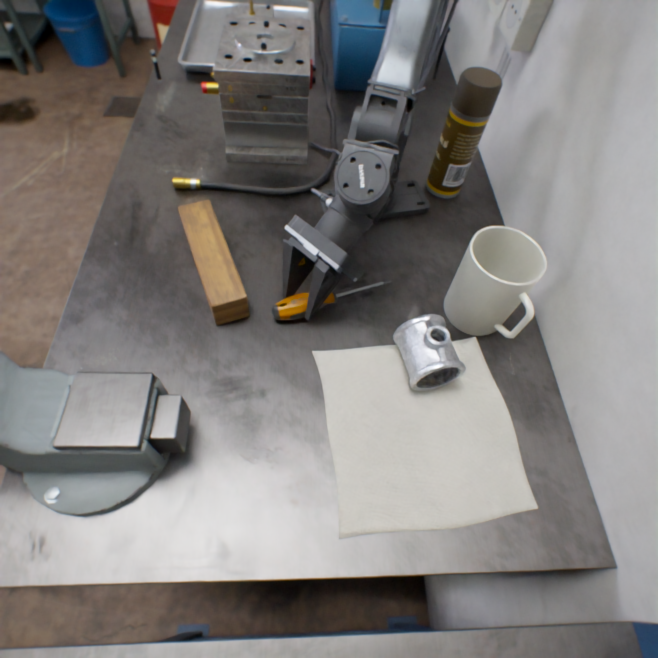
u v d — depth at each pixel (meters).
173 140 0.821
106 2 2.488
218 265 0.603
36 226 1.774
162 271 0.653
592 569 0.527
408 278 0.685
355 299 0.655
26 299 1.584
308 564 0.462
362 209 0.499
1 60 2.394
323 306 0.643
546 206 0.640
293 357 0.594
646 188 0.454
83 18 2.214
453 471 0.527
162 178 0.762
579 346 0.560
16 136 2.063
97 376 0.440
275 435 0.534
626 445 0.476
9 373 0.410
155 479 0.494
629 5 0.482
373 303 0.653
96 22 2.284
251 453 0.520
